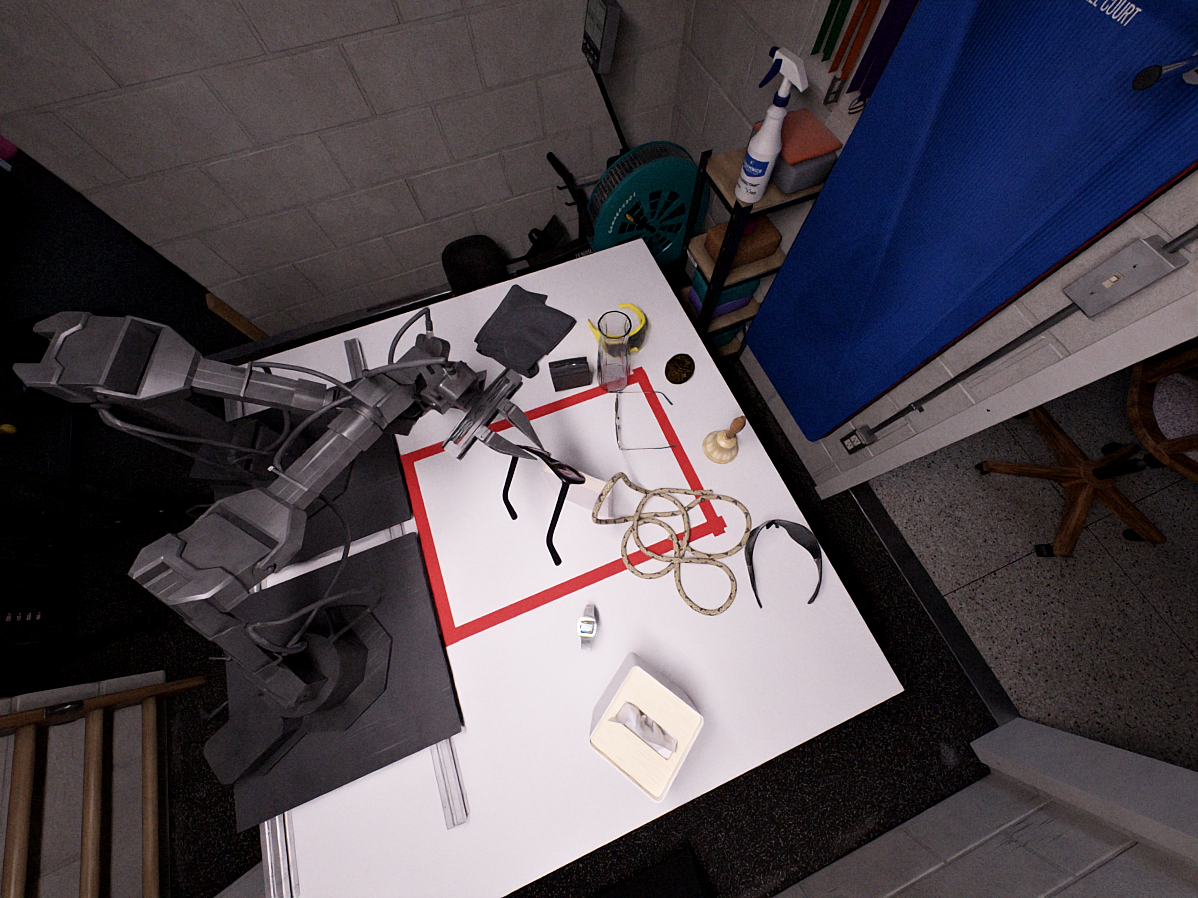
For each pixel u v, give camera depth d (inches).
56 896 42.27
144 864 46.70
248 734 24.67
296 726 25.85
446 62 51.51
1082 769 44.89
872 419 51.64
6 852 37.88
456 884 24.88
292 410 20.92
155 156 48.91
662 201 59.45
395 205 64.48
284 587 29.65
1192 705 57.32
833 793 54.14
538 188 71.18
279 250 63.81
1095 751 46.40
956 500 67.82
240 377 19.59
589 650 29.34
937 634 60.75
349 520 31.33
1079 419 72.78
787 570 31.16
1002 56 26.20
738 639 29.51
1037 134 26.00
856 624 29.80
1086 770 44.57
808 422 59.63
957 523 66.49
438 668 27.73
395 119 54.71
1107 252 27.01
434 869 25.14
